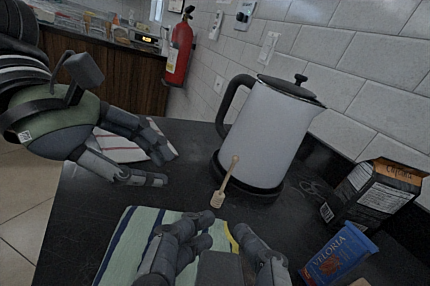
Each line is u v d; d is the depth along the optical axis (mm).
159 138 265
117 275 192
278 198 423
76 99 187
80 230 241
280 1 745
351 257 220
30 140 171
